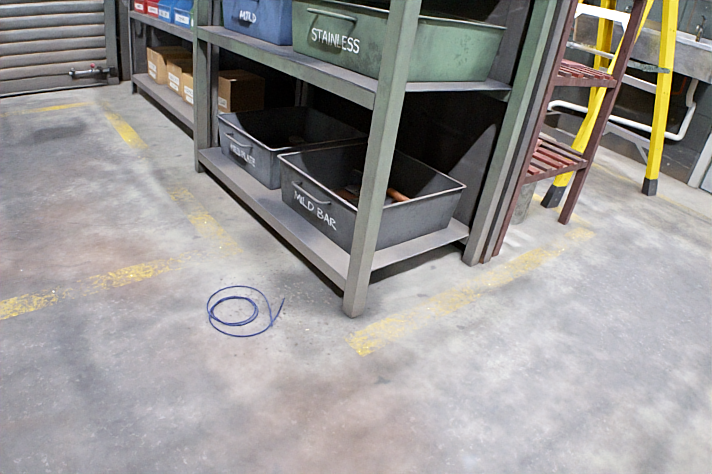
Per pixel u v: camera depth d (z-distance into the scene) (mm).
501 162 1234
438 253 1464
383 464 797
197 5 1403
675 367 1117
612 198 2157
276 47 1192
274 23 1197
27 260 1133
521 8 1108
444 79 1058
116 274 1147
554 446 869
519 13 1117
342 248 1214
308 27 1079
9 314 955
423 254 1446
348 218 1146
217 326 1045
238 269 1245
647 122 2739
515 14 1127
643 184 2277
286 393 909
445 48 997
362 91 895
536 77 1134
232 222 1454
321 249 1206
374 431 858
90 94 2498
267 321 1085
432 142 1475
